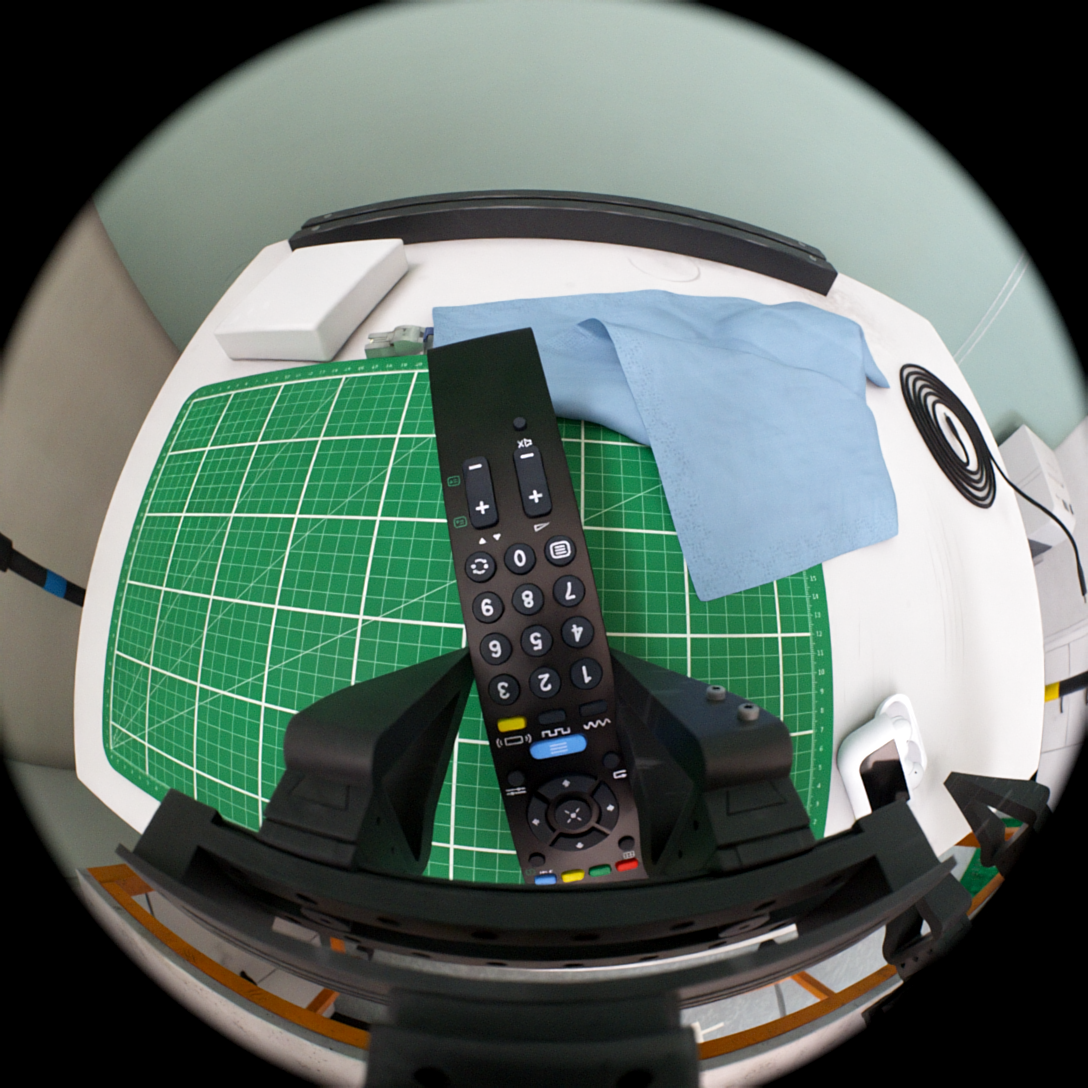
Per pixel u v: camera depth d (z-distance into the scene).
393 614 0.187
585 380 0.213
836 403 0.202
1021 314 0.261
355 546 0.198
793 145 0.267
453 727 0.116
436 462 0.214
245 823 0.145
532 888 0.051
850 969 0.503
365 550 0.197
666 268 0.292
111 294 0.348
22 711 0.209
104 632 0.177
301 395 0.234
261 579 0.191
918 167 0.173
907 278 0.392
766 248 0.272
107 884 0.096
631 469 0.214
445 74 0.233
